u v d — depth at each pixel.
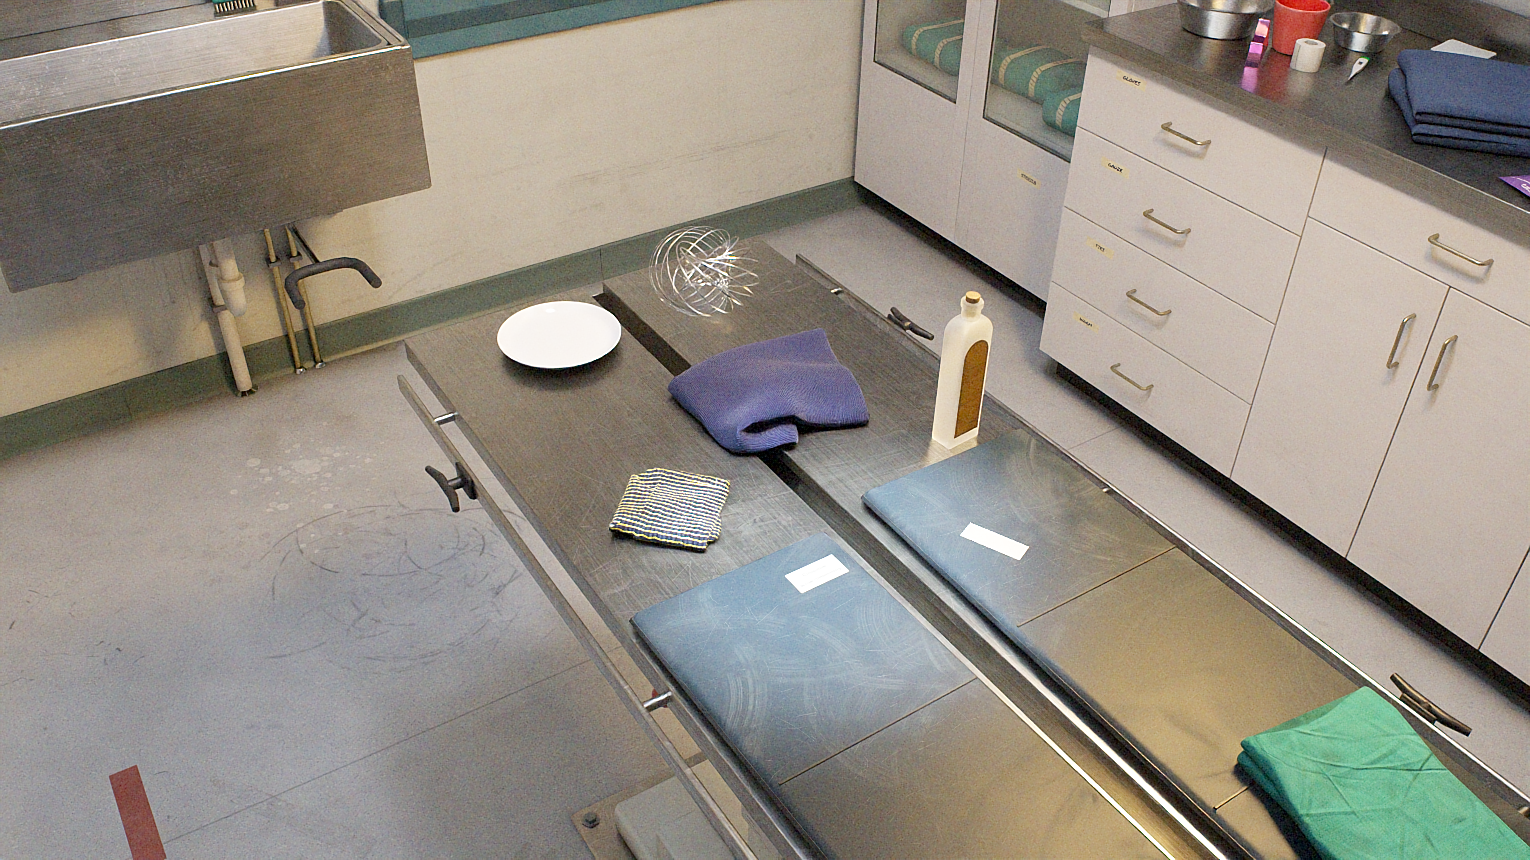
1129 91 2.562
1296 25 2.401
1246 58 2.428
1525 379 2.030
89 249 2.215
